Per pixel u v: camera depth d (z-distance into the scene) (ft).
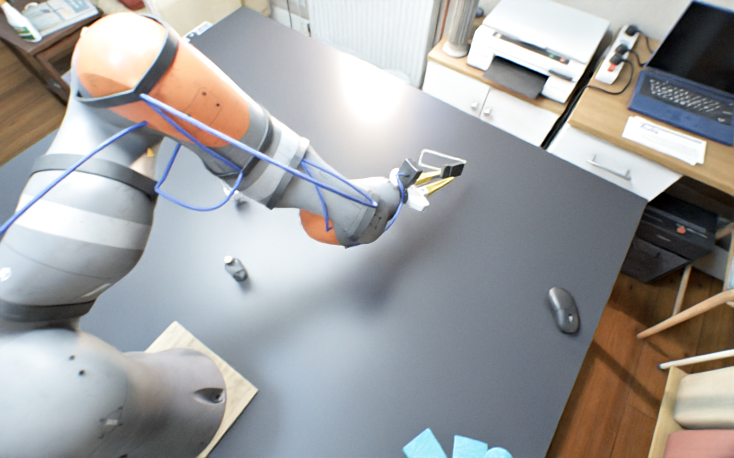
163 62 1.302
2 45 7.948
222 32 4.480
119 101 1.335
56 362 1.329
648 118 3.933
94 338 1.547
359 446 2.452
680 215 4.801
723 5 4.070
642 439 4.646
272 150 1.803
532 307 2.927
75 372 1.346
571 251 3.169
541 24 4.526
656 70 4.184
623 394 4.891
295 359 2.705
